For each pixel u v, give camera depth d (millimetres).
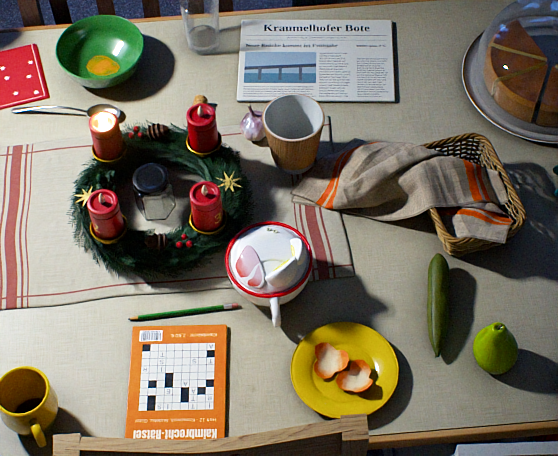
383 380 1701
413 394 1699
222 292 1807
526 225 1866
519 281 1806
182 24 2140
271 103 1879
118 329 1773
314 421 1678
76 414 1693
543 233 1856
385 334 1757
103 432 1676
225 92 2042
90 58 2086
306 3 2289
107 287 1814
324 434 1442
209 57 2091
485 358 1678
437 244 1849
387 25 2115
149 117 2013
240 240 1760
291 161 1890
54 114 2022
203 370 1722
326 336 1744
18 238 1872
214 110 1833
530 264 1823
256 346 1751
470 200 1825
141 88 2052
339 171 1891
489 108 1998
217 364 1727
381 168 1839
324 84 2037
